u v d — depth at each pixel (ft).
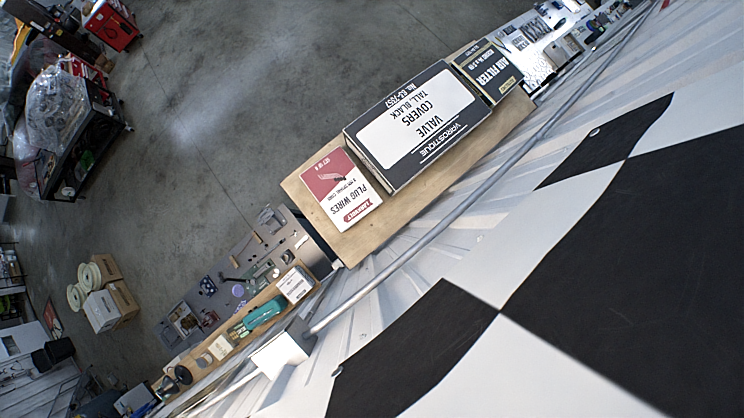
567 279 0.342
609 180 0.464
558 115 1.725
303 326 1.783
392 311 1.266
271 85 9.844
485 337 0.421
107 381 9.245
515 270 0.511
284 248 6.604
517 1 10.111
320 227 3.659
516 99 3.746
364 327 1.355
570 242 0.409
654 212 0.252
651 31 1.319
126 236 9.585
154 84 9.864
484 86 3.210
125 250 9.560
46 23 4.861
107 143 8.941
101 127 8.628
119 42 8.875
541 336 0.306
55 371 7.358
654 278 0.186
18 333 6.783
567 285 0.332
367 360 0.773
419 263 1.714
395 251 2.849
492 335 0.409
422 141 3.142
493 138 3.718
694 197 0.186
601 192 0.461
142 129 9.775
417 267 1.666
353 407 0.555
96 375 9.194
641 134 0.466
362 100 9.825
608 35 5.054
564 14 6.964
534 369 0.275
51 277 9.438
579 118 1.530
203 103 9.816
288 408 0.782
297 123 9.783
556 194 0.679
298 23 9.968
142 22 10.045
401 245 2.908
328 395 0.705
